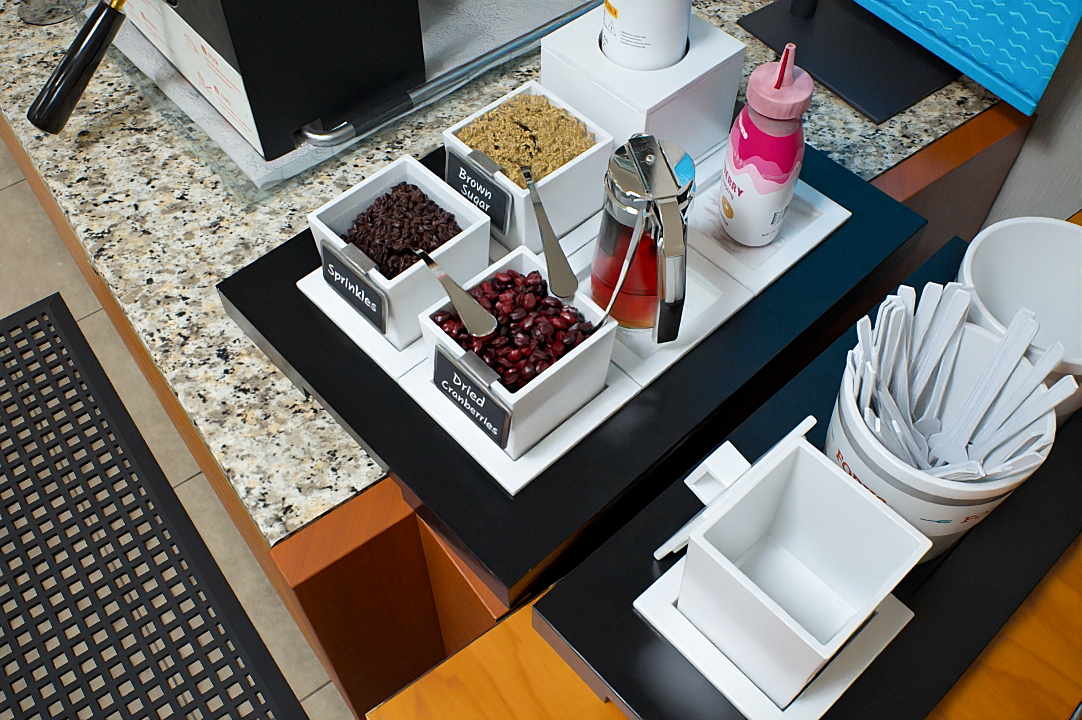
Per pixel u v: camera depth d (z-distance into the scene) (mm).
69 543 1644
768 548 628
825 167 830
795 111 685
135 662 1536
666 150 653
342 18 823
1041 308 689
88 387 1828
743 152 719
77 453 1756
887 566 551
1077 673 615
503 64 963
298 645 1554
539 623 614
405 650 851
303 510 682
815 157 837
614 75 744
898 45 970
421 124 912
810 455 550
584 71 751
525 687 611
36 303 1953
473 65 933
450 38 978
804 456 555
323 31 819
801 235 776
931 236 967
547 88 802
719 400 693
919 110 925
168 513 1679
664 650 589
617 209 647
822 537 585
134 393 1831
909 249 805
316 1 795
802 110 689
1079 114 890
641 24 718
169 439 1773
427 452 669
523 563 622
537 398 620
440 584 745
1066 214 955
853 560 574
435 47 970
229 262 814
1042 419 558
